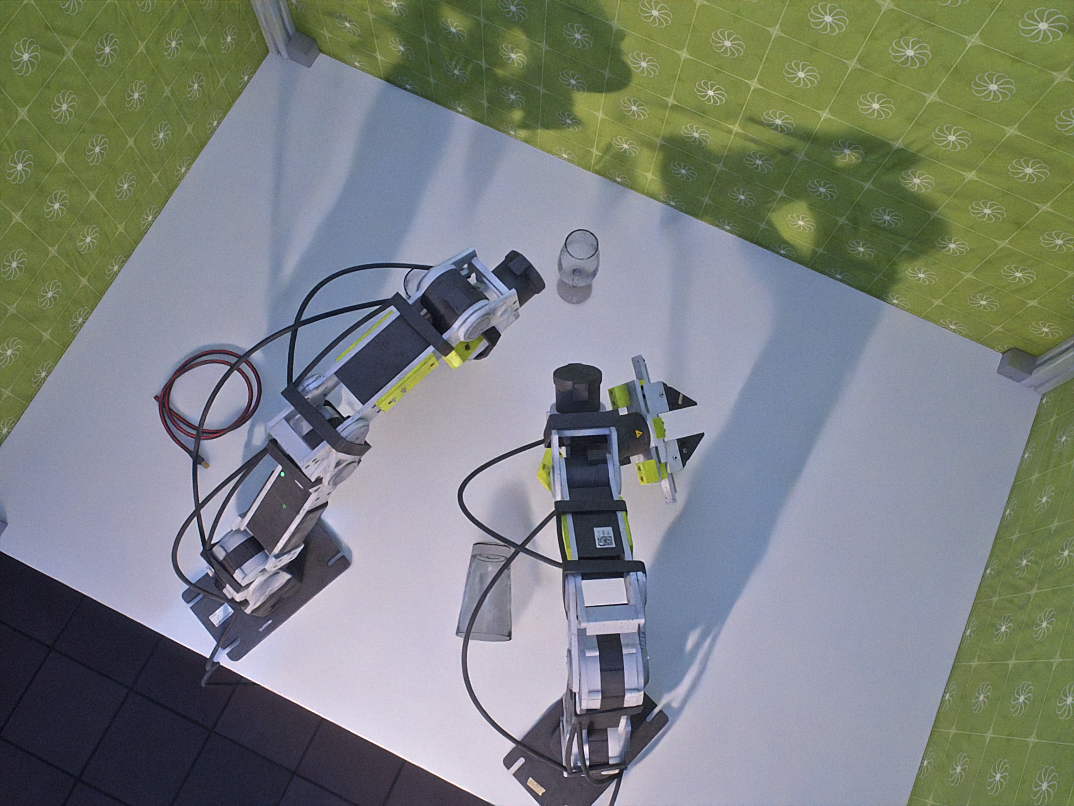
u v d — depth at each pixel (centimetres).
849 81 110.0
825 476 140.4
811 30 105.6
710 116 127.3
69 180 125.3
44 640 198.6
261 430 138.9
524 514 136.8
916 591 135.9
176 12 130.8
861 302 148.9
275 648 129.9
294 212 149.5
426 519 136.0
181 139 145.3
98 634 199.4
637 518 137.3
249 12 147.5
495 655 130.9
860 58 106.1
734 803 126.5
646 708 128.6
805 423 142.7
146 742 193.5
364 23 144.7
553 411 115.7
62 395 139.2
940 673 132.6
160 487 135.8
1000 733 112.6
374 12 140.8
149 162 140.2
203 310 144.0
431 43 141.4
